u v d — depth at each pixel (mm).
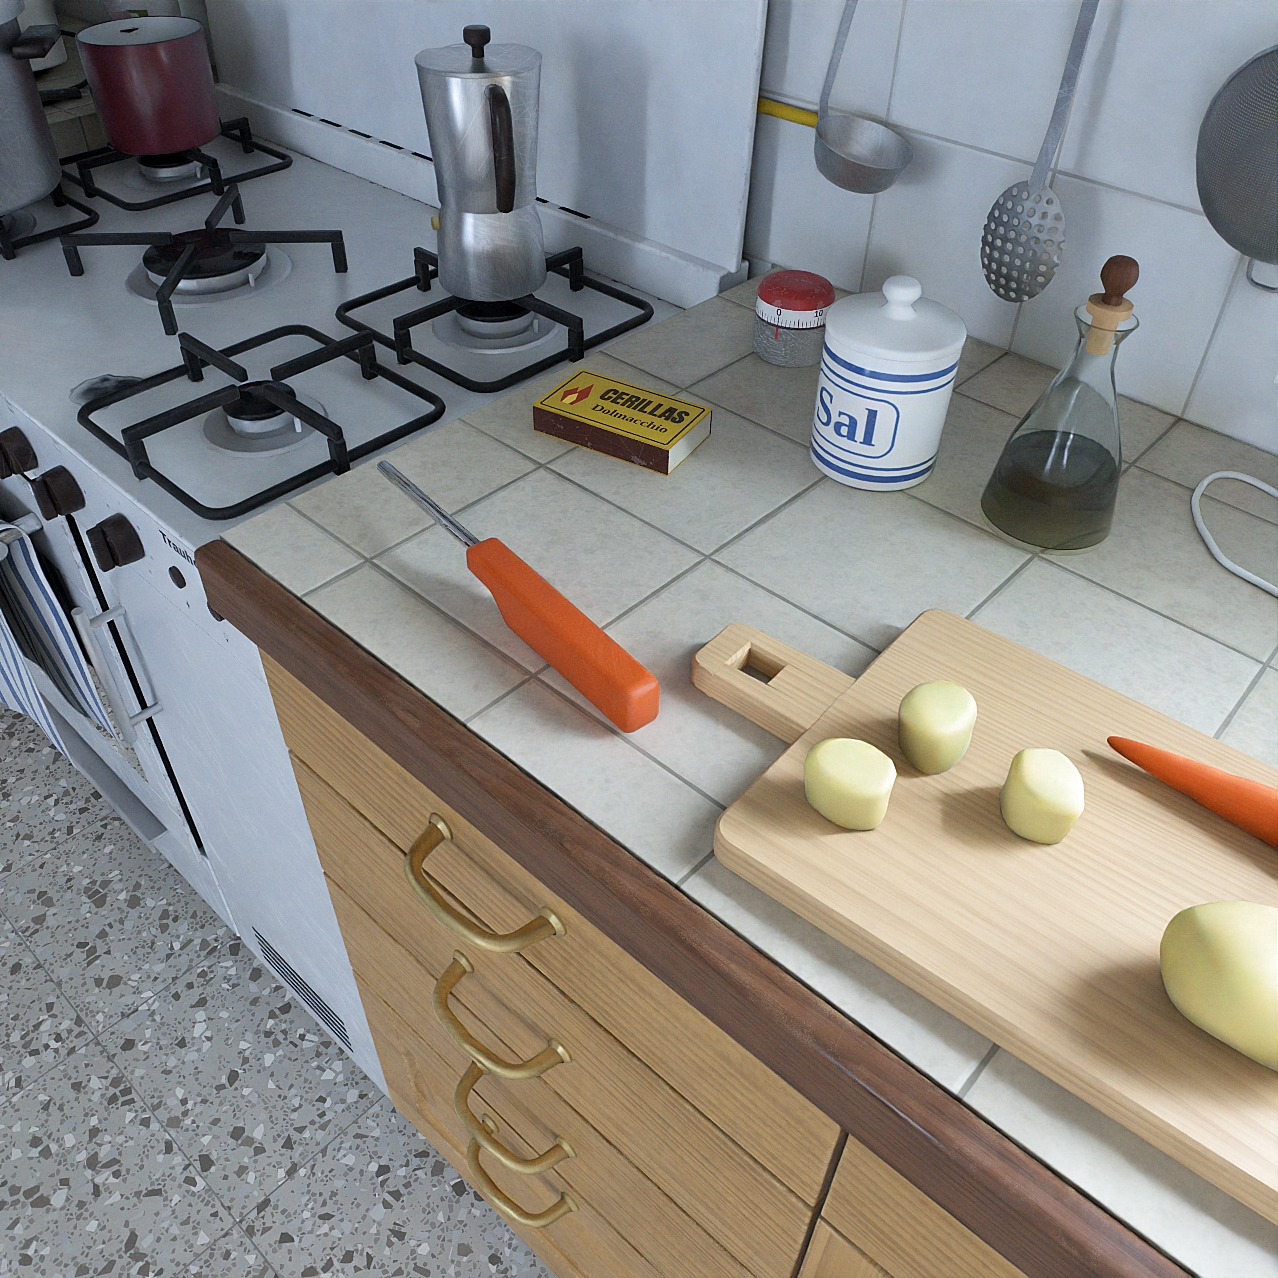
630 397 794
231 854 1201
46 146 1121
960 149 852
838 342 699
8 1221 1215
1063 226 762
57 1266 1182
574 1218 959
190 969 1465
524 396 836
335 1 1205
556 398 791
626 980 606
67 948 1483
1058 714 569
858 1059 444
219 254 1066
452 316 1020
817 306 845
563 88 1040
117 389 917
